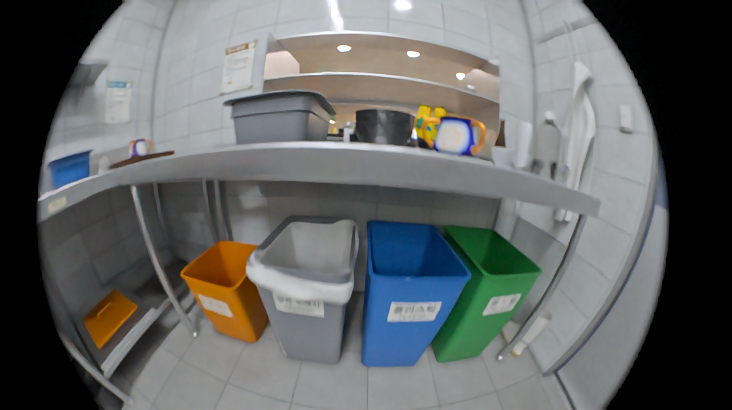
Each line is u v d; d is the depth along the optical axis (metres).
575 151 0.445
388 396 0.560
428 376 0.633
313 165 0.317
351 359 0.736
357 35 0.677
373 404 0.528
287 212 1.022
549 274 0.639
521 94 0.681
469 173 0.305
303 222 0.865
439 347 0.705
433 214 0.983
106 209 0.544
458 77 3.067
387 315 0.539
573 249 0.384
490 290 0.491
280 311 0.563
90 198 0.407
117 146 0.561
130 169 0.326
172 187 0.998
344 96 1.036
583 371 0.248
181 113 0.809
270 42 0.621
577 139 0.423
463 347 0.632
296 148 0.307
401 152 0.302
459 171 0.305
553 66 0.437
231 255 0.911
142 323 0.443
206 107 0.806
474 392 0.509
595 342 0.261
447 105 0.942
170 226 1.122
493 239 0.808
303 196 0.985
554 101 0.528
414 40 0.661
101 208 0.502
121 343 0.288
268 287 0.477
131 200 0.760
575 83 0.302
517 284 0.482
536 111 0.688
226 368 0.576
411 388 0.587
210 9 0.523
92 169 0.390
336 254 0.905
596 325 0.296
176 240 1.166
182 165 0.322
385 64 3.154
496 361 0.629
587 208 0.297
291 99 0.341
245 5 0.553
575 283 0.456
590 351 0.266
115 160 0.564
